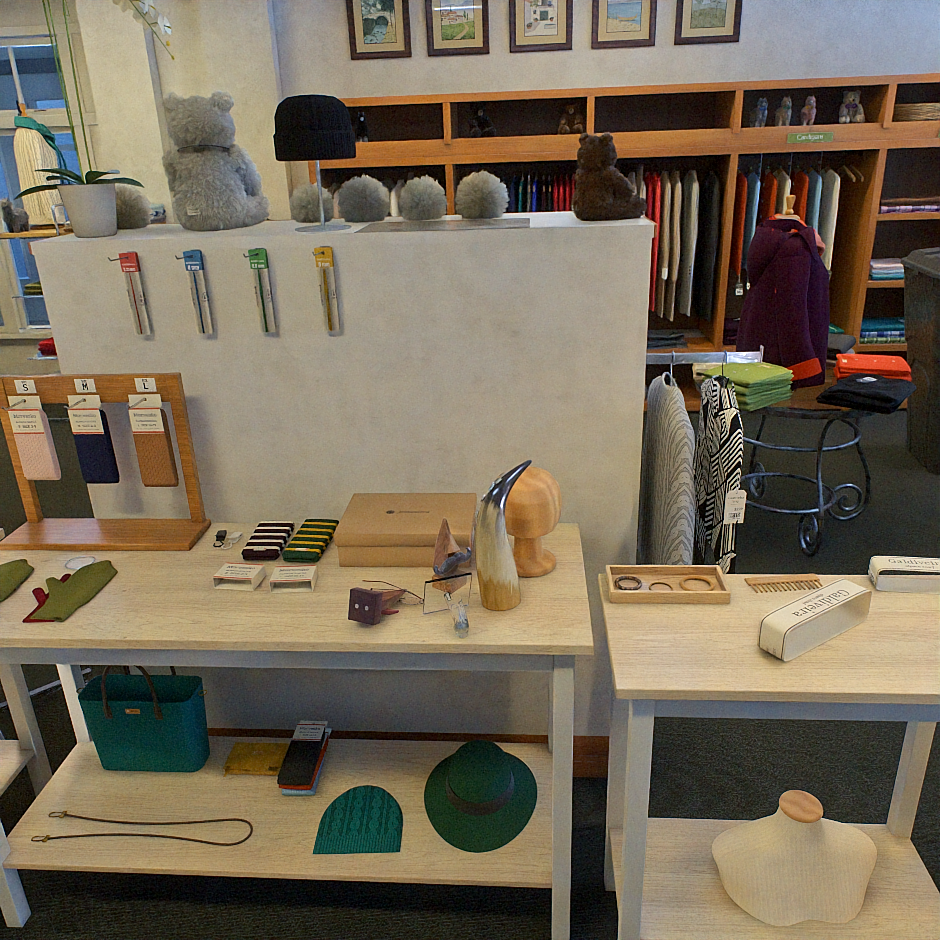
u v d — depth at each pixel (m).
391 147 5.165
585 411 2.049
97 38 5.660
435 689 2.407
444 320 1.987
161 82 5.868
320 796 2.163
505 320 1.977
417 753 2.302
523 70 5.669
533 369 2.018
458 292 1.959
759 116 5.017
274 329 2.003
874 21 5.406
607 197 1.949
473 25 5.572
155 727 2.197
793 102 5.419
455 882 1.909
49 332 6.859
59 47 6.048
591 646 1.590
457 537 1.861
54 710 2.883
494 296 1.956
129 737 2.219
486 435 2.093
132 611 1.764
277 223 2.243
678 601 1.714
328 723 2.484
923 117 4.944
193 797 2.175
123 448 2.182
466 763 2.090
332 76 5.771
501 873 1.916
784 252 3.443
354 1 5.564
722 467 2.036
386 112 5.624
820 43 5.477
